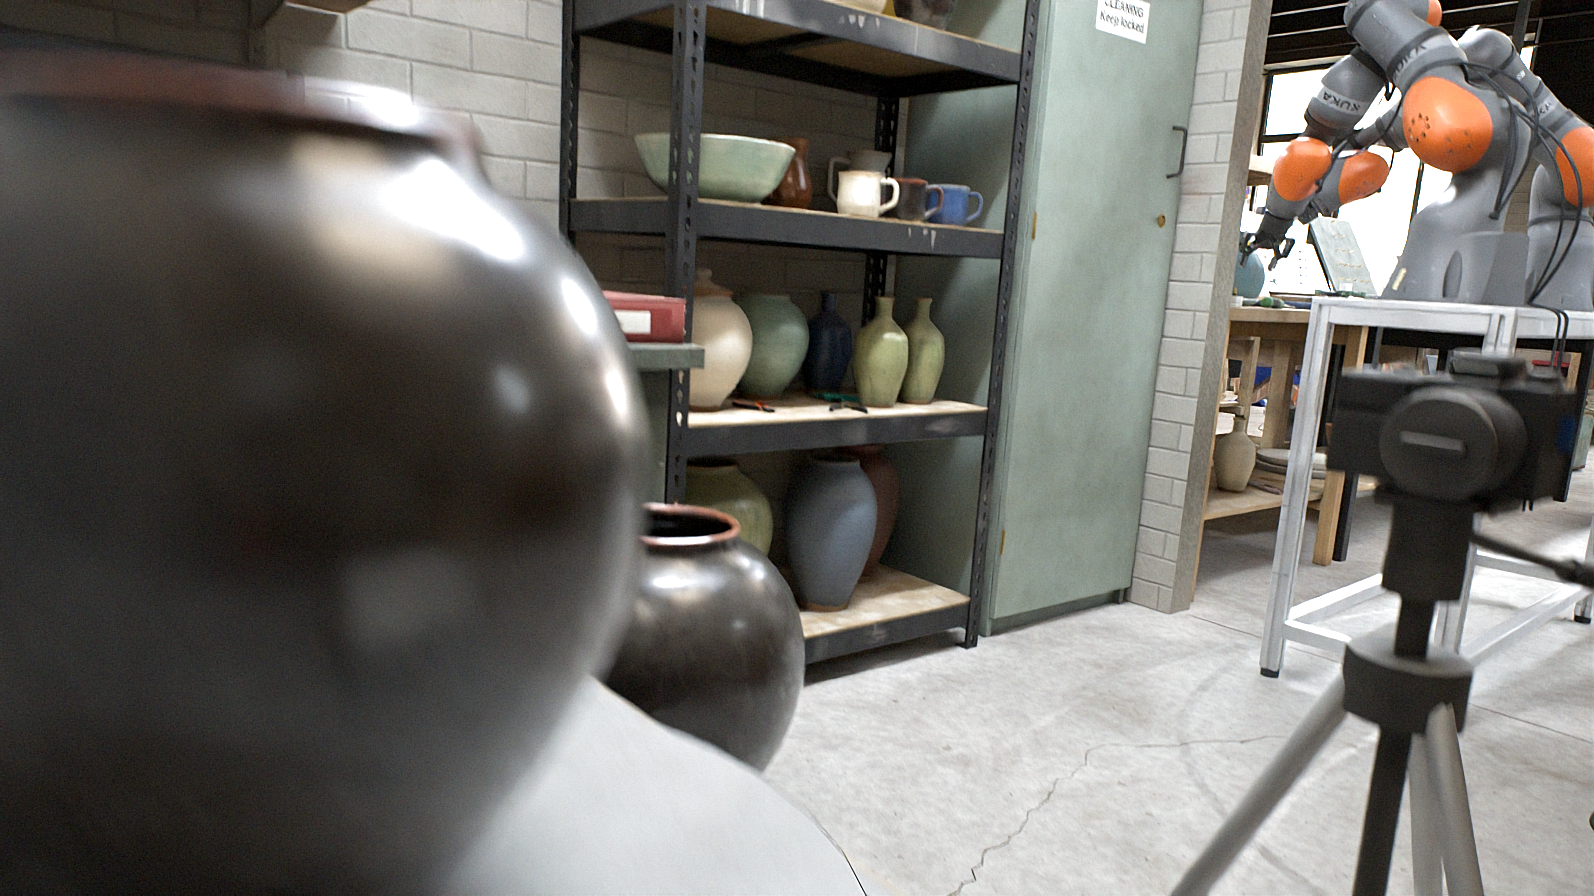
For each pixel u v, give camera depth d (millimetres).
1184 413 2837
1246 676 2477
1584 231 2851
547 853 362
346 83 1881
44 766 201
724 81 2364
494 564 227
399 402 211
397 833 243
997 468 2562
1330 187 3013
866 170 2492
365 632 211
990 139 2515
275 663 204
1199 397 2810
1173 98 2685
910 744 2004
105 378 190
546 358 241
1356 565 3592
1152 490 2926
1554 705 2425
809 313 2634
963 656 2488
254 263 205
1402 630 836
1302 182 2723
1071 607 2870
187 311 196
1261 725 2200
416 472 212
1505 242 2184
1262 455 3939
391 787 231
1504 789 1983
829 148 2582
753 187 2038
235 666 201
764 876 356
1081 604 2897
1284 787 883
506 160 2085
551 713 265
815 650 2224
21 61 1483
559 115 2137
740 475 2208
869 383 2315
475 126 2035
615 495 261
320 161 230
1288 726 2204
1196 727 2168
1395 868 1679
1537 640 2897
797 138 2305
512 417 229
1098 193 2563
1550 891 1645
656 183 2073
